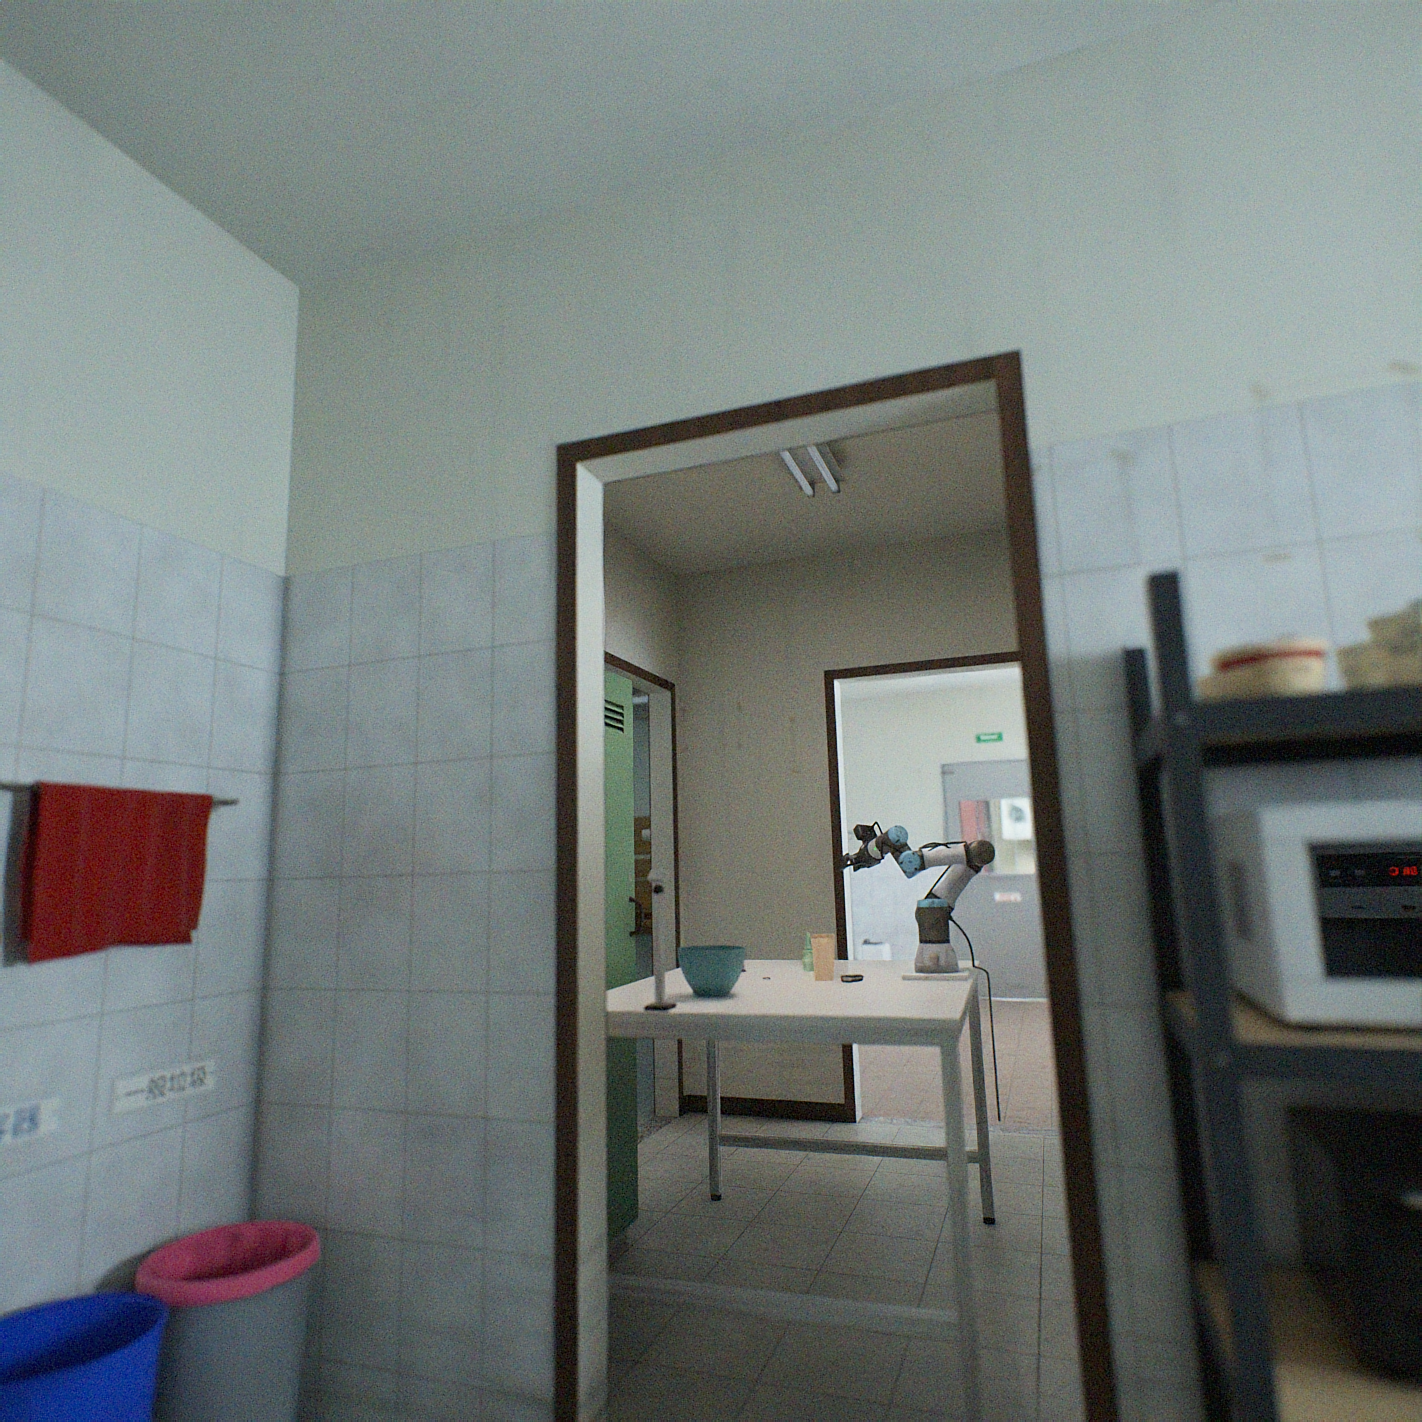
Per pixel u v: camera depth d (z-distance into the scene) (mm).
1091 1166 1481
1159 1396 1411
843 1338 2234
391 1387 1856
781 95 1860
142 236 1989
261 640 2200
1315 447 1530
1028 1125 3996
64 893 1631
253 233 2212
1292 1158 1336
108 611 1842
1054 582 1642
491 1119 1868
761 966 3080
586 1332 1766
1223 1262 1037
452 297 2229
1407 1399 1033
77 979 1725
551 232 2154
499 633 2038
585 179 2068
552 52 1749
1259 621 1520
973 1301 1856
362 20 1675
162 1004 1883
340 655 2185
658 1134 4012
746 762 4540
